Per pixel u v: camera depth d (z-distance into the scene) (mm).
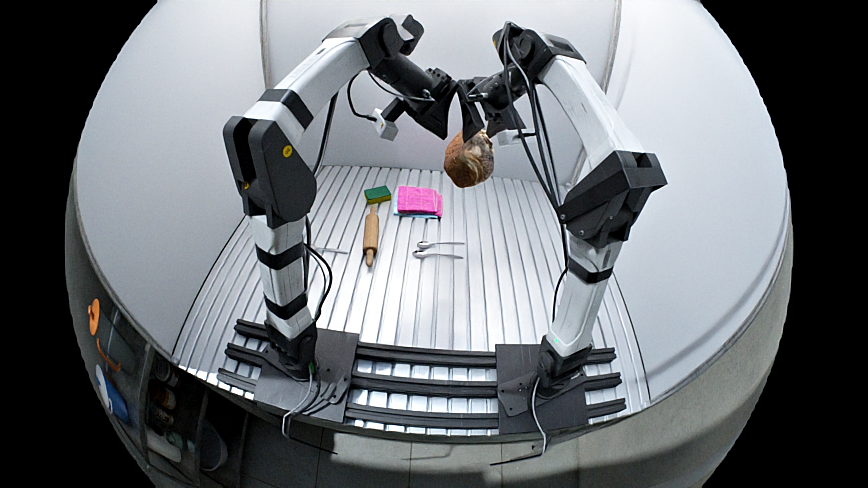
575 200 311
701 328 378
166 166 467
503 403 480
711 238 380
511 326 653
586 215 303
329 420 446
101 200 236
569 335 389
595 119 275
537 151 1020
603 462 767
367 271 748
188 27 330
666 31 364
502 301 703
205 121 583
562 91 313
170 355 470
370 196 938
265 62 772
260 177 262
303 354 425
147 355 435
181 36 325
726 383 313
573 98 299
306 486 841
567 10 618
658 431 543
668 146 517
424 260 787
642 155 260
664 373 468
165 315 489
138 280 393
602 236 301
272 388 471
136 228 384
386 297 709
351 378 501
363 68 330
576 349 401
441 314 670
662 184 248
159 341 449
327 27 720
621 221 303
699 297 404
